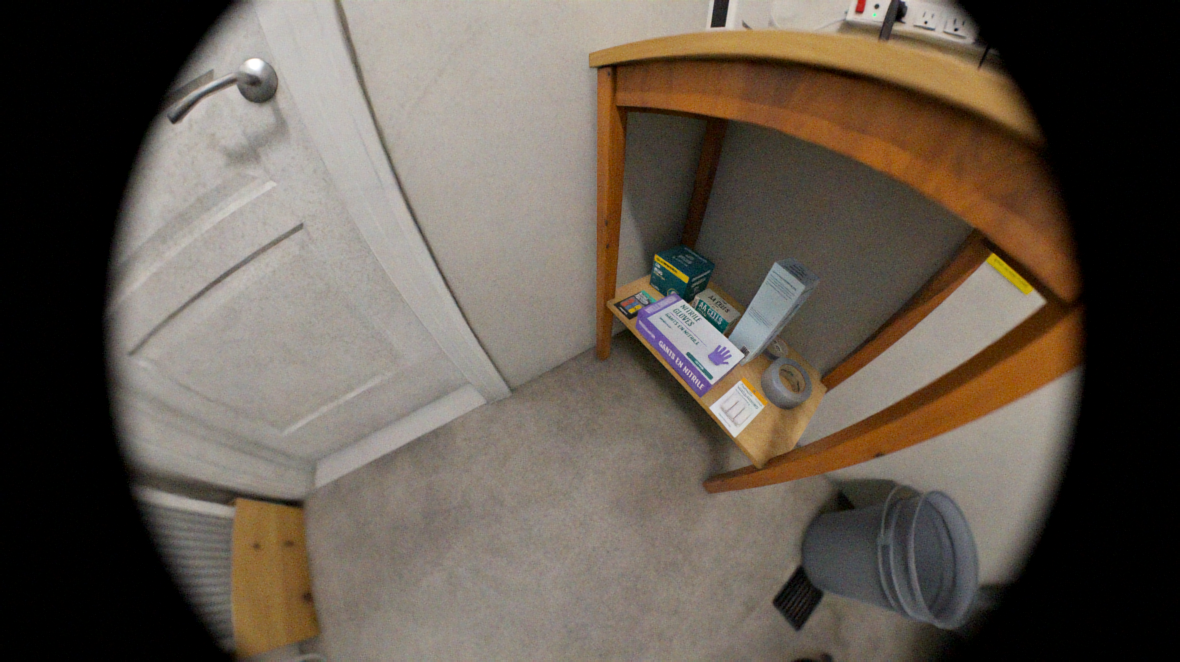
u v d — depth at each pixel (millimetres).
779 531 498
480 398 804
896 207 247
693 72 184
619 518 572
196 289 146
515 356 728
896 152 88
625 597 430
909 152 80
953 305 205
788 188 423
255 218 187
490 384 721
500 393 785
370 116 181
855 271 370
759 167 455
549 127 343
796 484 581
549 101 308
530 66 251
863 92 84
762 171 455
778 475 333
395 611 337
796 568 416
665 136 471
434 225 352
